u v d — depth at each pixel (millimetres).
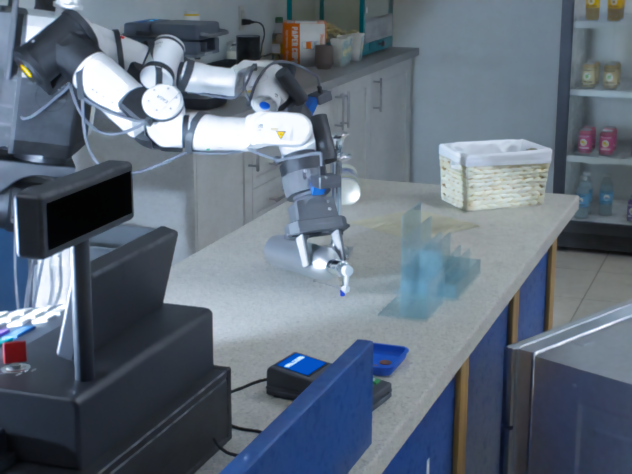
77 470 1414
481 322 2275
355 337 2185
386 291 2447
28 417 1417
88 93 2530
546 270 3202
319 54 5861
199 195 4462
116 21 4995
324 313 2314
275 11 6524
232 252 2720
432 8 6840
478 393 2550
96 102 2525
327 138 2490
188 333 1643
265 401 1901
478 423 2576
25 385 1430
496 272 2578
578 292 5599
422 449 2155
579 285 5703
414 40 6914
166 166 4434
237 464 1331
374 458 1708
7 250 3765
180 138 2481
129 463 1474
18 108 2712
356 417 1670
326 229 2445
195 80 3016
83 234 1385
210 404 1679
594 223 6132
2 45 2688
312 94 3124
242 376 2002
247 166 4843
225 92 3026
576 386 2310
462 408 2366
